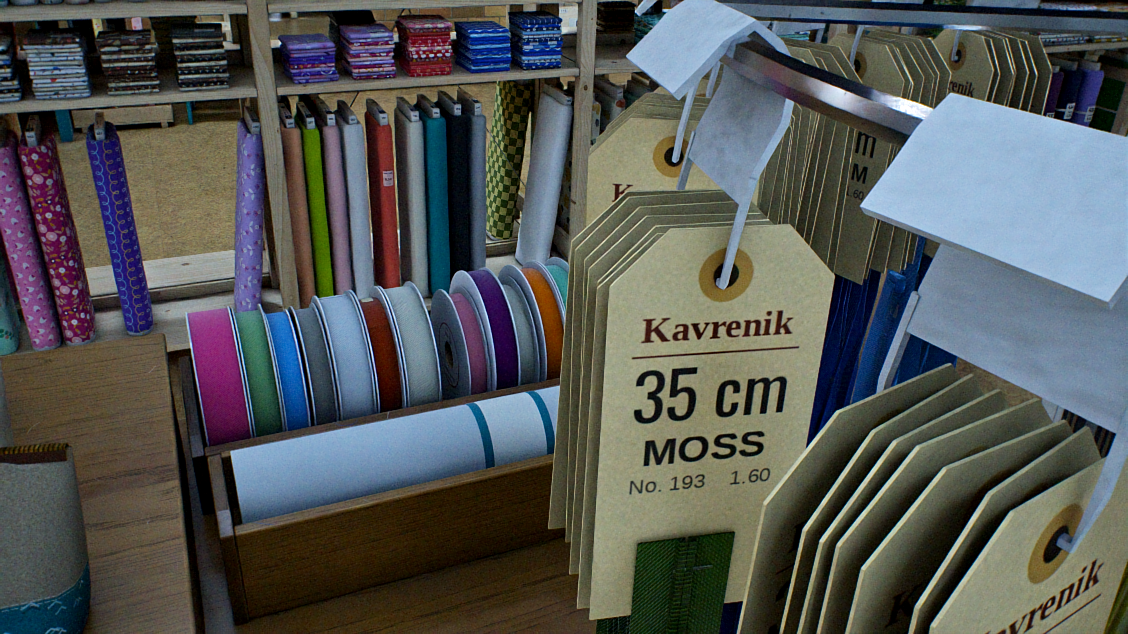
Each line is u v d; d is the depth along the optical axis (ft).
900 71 1.478
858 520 0.483
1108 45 10.716
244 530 2.483
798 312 0.790
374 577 2.768
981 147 0.447
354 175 8.311
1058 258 0.401
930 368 1.915
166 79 7.708
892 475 0.484
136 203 12.523
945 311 0.525
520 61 8.491
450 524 2.774
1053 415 5.458
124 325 8.465
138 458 2.484
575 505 0.915
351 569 2.710
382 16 17.810
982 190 0.437
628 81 9.619
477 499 2.762
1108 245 0.391
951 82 1.635
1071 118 11.287
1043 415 0.542
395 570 2.787
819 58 1.381
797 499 0.541
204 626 2.608
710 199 0.829
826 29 21.633
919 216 0.450
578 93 8.706
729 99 0.786
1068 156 0.420
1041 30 0.848
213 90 7.440
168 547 2.183
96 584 2.069
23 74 7.642
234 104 17.131
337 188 8.311
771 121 0.713
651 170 1.065
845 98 0.536
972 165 0.446
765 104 0.725
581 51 8.514
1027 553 0.469
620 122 1.105
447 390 3.587
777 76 0.596
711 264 0.753
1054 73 10.741
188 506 2.904
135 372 2.871
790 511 0.543
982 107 0.463
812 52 1.411
